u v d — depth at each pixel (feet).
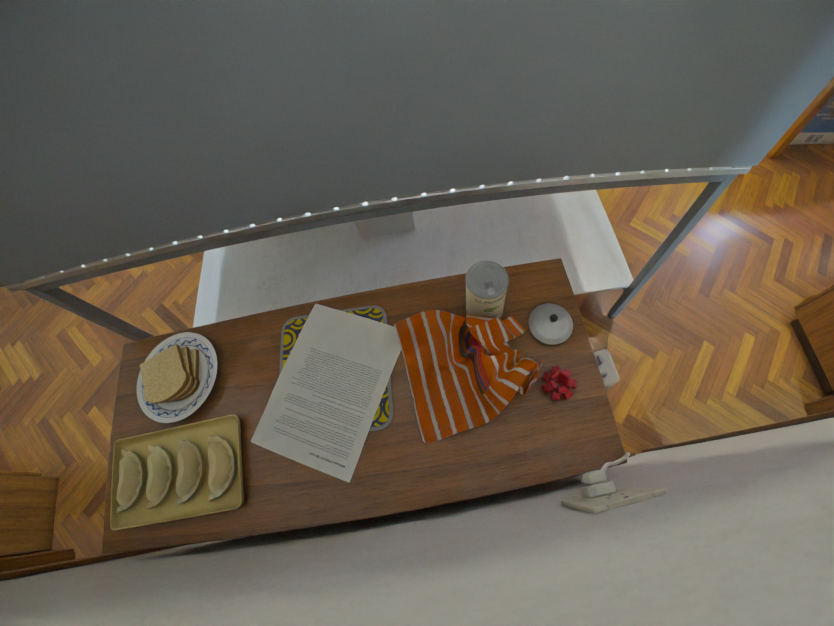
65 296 2.323
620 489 1.241
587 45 1.392
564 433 1.998
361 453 1.958
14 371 4.571
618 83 1.584
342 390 2.068
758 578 0.334
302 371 2.106
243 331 2.217
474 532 1.141
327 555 1.173
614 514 0.910
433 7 1.177
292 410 2.025
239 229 2.079
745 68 1.543
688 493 0.920
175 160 1.518
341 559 1.050
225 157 1.580
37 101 1.085
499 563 0.681
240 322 2.240
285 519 1.829
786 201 5.713
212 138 1.471
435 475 1.920
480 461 1.946
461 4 1.182
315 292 4.149
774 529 0.459
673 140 1.967
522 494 2.305
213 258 4.347
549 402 2.060
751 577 0.342
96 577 1.241
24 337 4.780
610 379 3.689
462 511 1.979
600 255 4.330
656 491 1.003
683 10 1.273
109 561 1.918
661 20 1.309
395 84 1.441
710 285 5.059
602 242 4.400
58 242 1.745
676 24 1.328
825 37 1.392
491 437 1.992
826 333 4.217
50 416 4.330
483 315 2.098
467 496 1.882
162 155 1.474
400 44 1.285
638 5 1.247
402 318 2.245
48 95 1.082
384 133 1.666
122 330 2.857
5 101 1.038
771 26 1.344
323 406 2.034
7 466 4.059
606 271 4.249
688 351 4.689
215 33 1.090
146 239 1.925
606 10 1.259
